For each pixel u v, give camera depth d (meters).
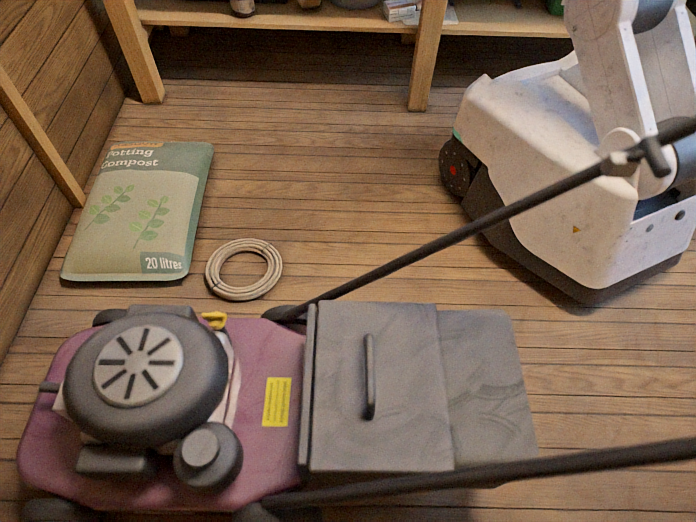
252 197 1.495
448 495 1.013
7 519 0.967
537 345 1.223
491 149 1.233
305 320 1.068
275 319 1.066
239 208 1.467
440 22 1.482
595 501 1.015
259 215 1.453
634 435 1.098
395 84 1.861
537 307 1.289
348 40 2.035
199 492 0.812
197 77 1.852
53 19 1.332
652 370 1.192
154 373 0.785
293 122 1.712
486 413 0.805
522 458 0.765
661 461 0.474
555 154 1.097
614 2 0.962
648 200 1.142
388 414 0.802
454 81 1.883
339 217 1.457
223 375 0.831
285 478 0.878
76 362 0.806
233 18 1.580
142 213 1.319
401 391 0.825
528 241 1.243
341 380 0.834
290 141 1.652
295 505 0.787
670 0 0.997
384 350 0.869
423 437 0.781
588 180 0.675
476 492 1.018
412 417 0.800
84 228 1.301
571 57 1.394
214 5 1.626
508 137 1.175
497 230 1.305
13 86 1.130
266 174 1.555
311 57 1.953
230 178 1.540
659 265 1.267
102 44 1.600
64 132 1.394
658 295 1.323
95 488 0.861
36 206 1.275
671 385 1.171
